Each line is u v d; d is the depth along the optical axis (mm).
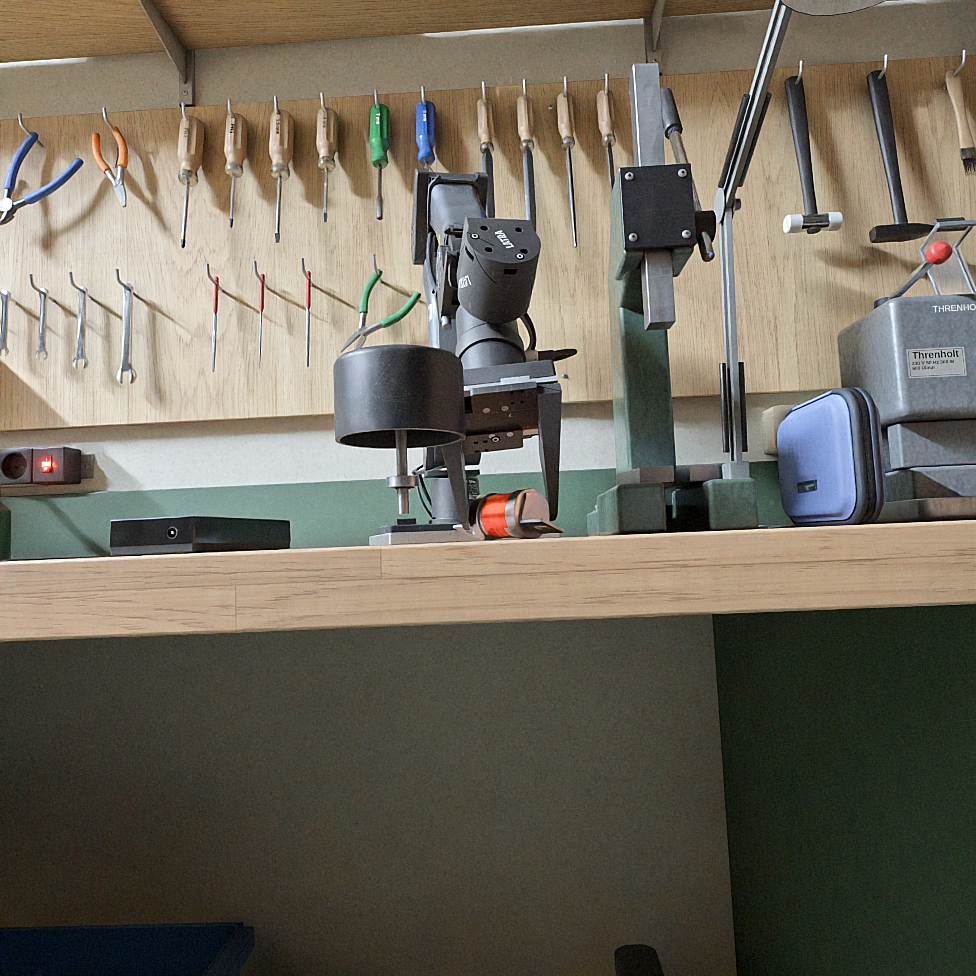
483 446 577
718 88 1032
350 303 1027
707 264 1011
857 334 732
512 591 314
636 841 970
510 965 964
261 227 1043
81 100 1095
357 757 995
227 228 1045
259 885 986
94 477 1044
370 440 504
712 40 1061
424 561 317
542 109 1040
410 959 969
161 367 1031
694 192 712
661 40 1064
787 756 722
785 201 1014
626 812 974
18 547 1022
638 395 724
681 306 1007
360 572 317
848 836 593
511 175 1034
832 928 633
